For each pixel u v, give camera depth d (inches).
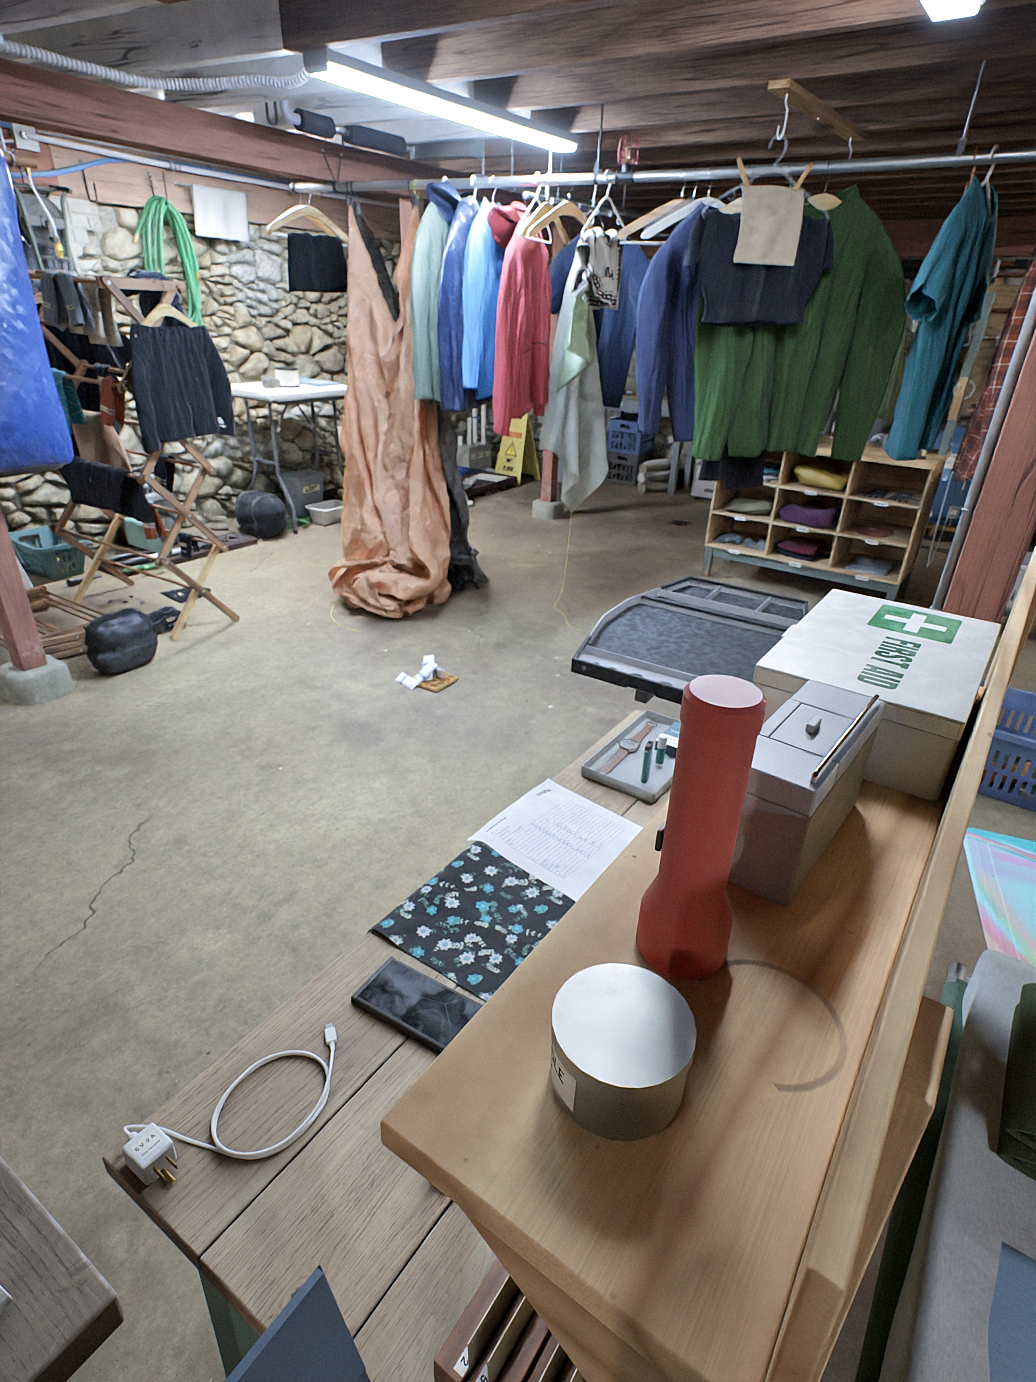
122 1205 56.44
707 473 113.93
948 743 24.20
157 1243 54.37
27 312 93.99
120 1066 65.98
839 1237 9.77
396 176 148.82
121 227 178.33
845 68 82.80
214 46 88.77
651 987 15.83
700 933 17.59
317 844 92.51
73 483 138.18
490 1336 24.32
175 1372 48.34
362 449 150.21
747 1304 12.51
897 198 186.76
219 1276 26.64
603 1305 12.52
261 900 83.83
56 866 87.55
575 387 140.14
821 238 94.86
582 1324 13.39
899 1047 12.26
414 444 140.19
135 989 72.97
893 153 133.63
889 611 32.11
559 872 45.22
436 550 152.79
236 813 97.30
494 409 124.96
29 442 96.44
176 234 183.59
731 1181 14.16
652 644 79.58
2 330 90.96
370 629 151.44
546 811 50.36
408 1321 25.68
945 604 52.61
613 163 144.41
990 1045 48.56
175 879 86.29
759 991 18.01
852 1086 15.99
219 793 100.94
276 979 74.49
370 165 143.30
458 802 101.23
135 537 157.21
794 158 141.73
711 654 77.92
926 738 24.53
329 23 79.65
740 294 96.64
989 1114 44.56
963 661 27.80
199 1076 33.02
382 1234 27.89
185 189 184.84
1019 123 112.10
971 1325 35.55
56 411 99.10
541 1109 15.20
